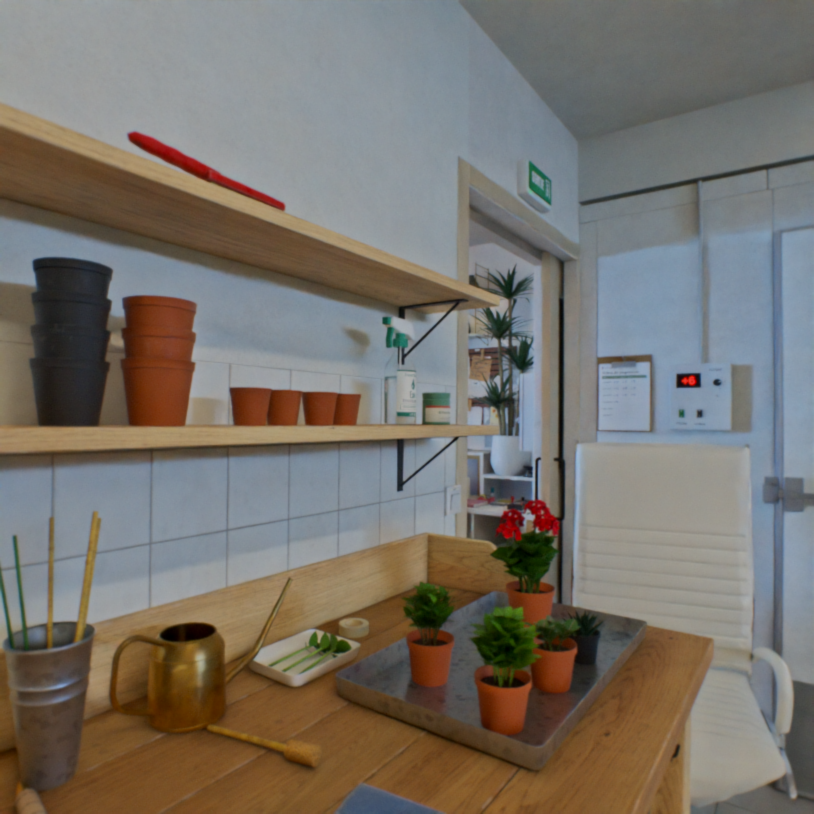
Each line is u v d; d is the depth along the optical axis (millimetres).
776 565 2115
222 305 1031
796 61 1976
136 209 784
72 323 675
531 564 1157
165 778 679
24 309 768
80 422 684
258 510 1092
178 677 780
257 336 1096
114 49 868
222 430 765
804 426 2015
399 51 1477
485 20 1810
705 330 2283
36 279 682
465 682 940
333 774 694
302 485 1186
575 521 1880
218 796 649
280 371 1139
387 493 1421
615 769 708
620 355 2476
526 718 826
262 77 1106
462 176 1725
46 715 644
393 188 1452
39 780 647
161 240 924
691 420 2256
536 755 698
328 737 776
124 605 876
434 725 784
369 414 1366
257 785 670
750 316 2191
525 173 2039
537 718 826
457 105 1718
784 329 2057
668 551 1709
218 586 1017
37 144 593
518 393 3911
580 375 2578
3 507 744
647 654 1063
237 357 1058
